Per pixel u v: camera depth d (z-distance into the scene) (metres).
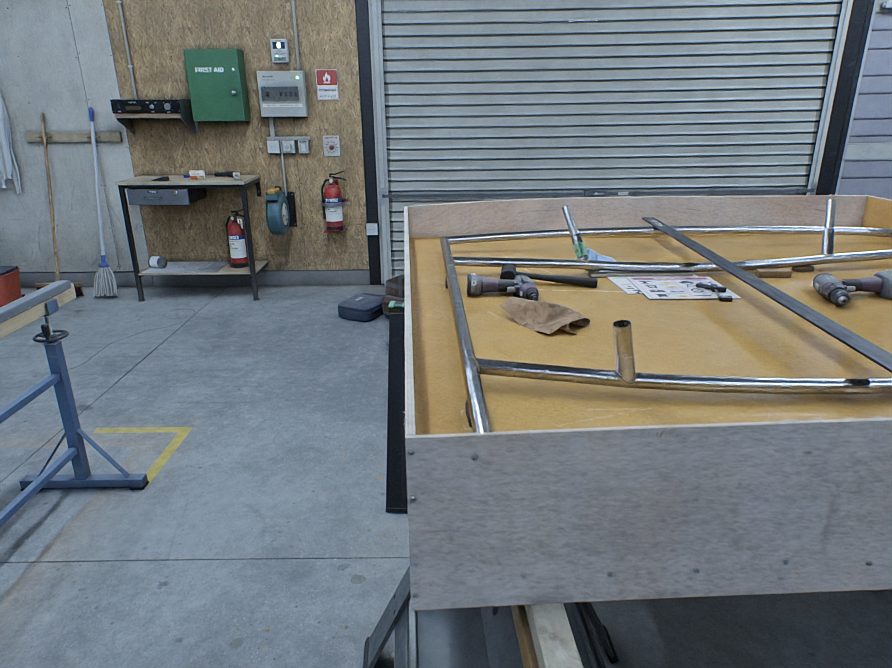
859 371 1.413
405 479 2.306
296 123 4.703
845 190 4.915
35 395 2.188
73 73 4.601
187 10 4.459
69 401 2.367
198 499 2.416
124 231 4.980
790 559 0.930
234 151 4.773
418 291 1.913
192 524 2.276
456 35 4.476
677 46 4.485
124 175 4.837
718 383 1.265
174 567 2.072
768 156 4.731
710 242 2.613
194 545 2.170
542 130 4.676
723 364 1.450
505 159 4.755
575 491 0.871
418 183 4.809
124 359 3.715
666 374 1.276
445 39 4.477
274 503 2.385
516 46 4.497
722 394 1.303
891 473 0.889
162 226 4.966
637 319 1.736
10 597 1.964
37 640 1.808
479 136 4.683
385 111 4.639
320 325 4.224
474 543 0.890
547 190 4.829
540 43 4.479
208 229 4.971
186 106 4.556
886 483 0.894
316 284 5.118
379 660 1.722
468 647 1.476
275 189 4.576
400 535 2.203
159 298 4.830
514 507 0.874
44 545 2.186
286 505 2.372
